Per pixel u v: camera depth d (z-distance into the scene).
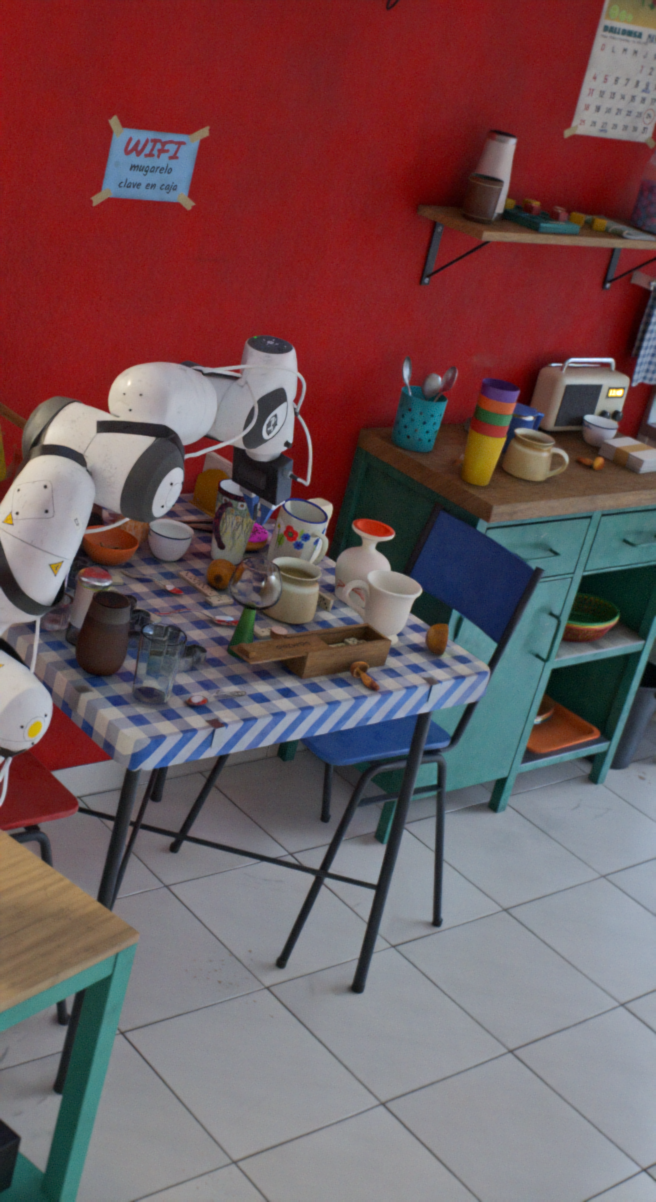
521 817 3.859
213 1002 3.000
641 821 3.947
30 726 1.903
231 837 3.540
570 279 3.832
